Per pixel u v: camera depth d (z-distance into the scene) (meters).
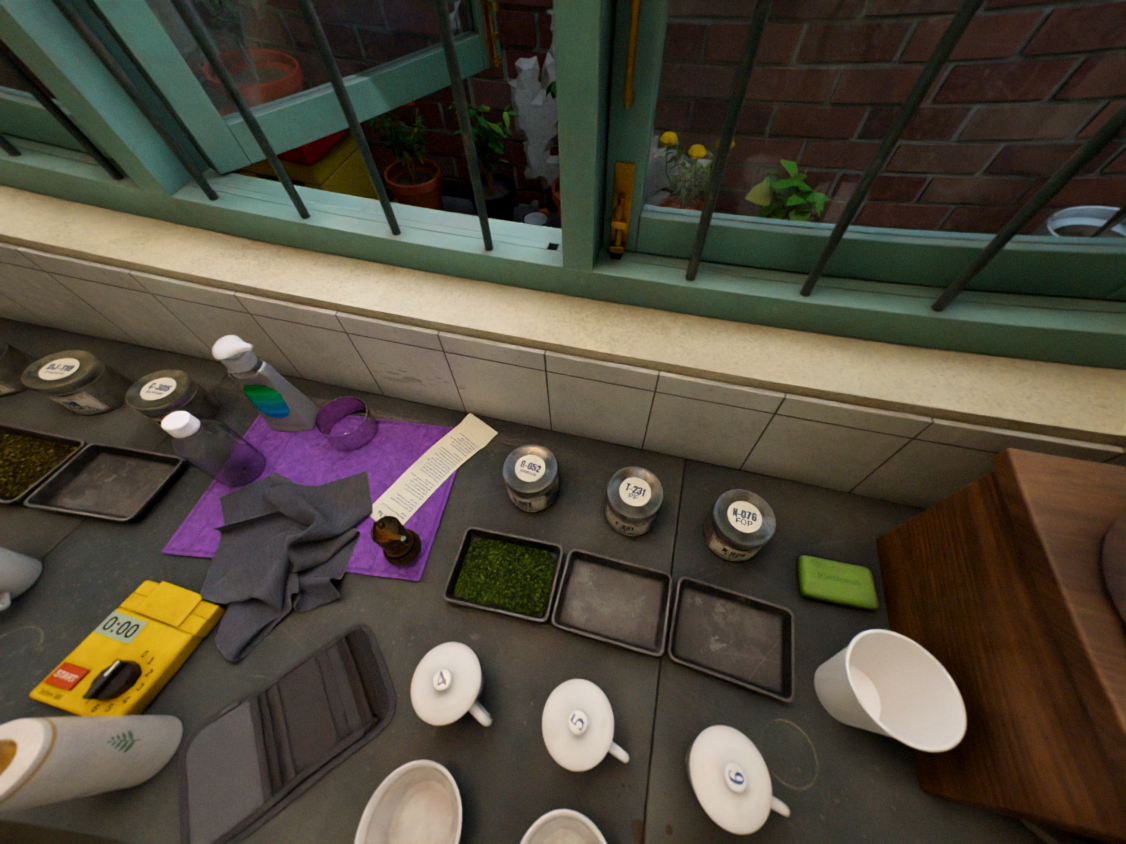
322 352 0.727
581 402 0.660
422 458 0.717
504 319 0.609
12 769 0.410
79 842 1.219
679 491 0.683
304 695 0.547
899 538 0.590
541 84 1.548
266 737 0.529
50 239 0.697
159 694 0.560
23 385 0.803
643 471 0.627
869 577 0.592
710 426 0.630
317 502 0.665
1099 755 0.356
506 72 1.551
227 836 0.489
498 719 0.531
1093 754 0.360
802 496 0.676
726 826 0.430
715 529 0.592
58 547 0.660
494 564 0.621
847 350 0.567
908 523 0.579
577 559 0.625
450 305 0.625
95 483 0.709
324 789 0.506
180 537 0.657
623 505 0.600
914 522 0.568
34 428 0.766
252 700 0.548
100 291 0.743
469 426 0.747
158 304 0.732
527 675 0.554
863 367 0.551
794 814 0.489
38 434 0.740
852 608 0.592
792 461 0.648
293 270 0.667
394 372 0.721
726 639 0.571
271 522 0.662
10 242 0.711
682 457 0.712
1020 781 0.405
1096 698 0.351
